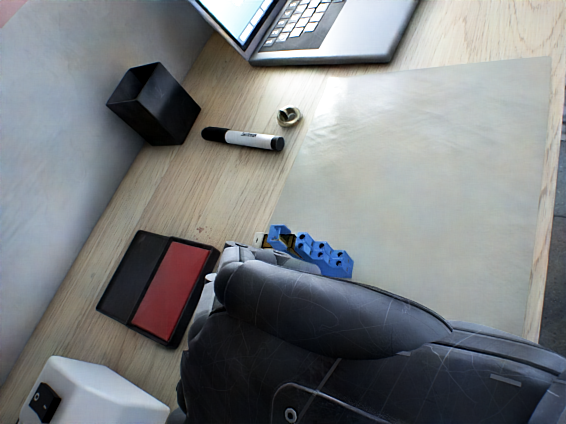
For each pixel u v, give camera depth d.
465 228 0.298
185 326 0.371
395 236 0.322
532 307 0.251
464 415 0.058
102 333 0.425
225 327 0.089
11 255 0.457
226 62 0.606
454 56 0.395
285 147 0.442
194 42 0.658
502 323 0.254
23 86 0.446
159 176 0.529
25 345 0.482
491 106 0.343
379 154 0.373
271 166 0.436
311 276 0.087
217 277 0.096
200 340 0.091
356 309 0.076
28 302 0.480
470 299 0.270
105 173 0.550
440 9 0.441
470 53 0.387
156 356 0.374
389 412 0.063
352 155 0.388
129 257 0.465
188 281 0.386
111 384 0.324
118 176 0.568
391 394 0.065
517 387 0.058
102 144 0.540
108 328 0.424
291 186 0.405
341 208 0.362
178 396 0.100
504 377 0.059
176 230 0.455
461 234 0.297
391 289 0.300
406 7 0.446
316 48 0.486
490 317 0.259
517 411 0.056
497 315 0.257
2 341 0.458
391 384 0.066
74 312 0.466
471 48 0.390
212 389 0.086
